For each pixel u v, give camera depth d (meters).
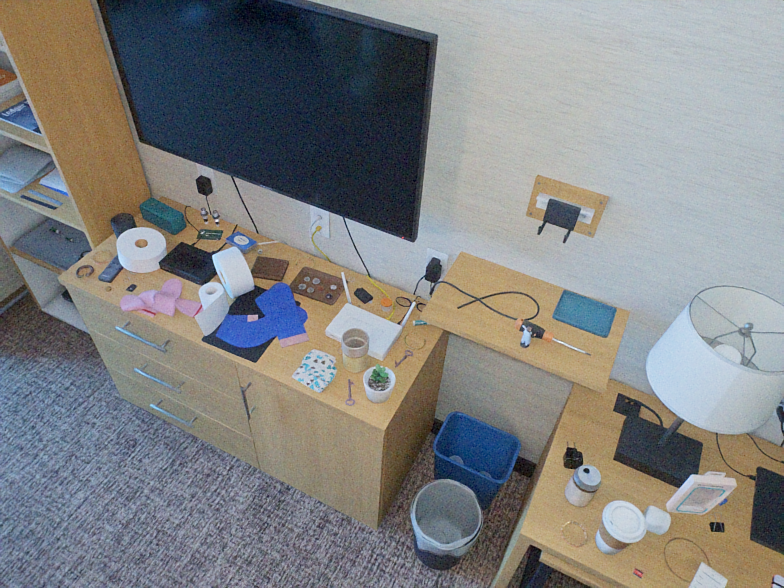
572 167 1.471
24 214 2.558
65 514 2.266
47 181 2.271
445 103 1.516
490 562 2.208
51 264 2.472
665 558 1.495
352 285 2.032
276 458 2.185
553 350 1.571
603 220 1.527
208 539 2.223
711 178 1.337
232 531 2.246
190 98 1.709
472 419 2.259
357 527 2.273
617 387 1.832
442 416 2.454
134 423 2.531
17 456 2.413
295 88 1.514
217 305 1.859
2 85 2.041
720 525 1.543
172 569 2.149
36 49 1.724
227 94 1.634
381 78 1.381
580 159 1.448
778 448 1.715
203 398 2.131
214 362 1.901
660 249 1.507
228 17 1.467
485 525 2.299
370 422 1.681
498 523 2.306
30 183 2.292
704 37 1.170
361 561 2.191
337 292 2.003
